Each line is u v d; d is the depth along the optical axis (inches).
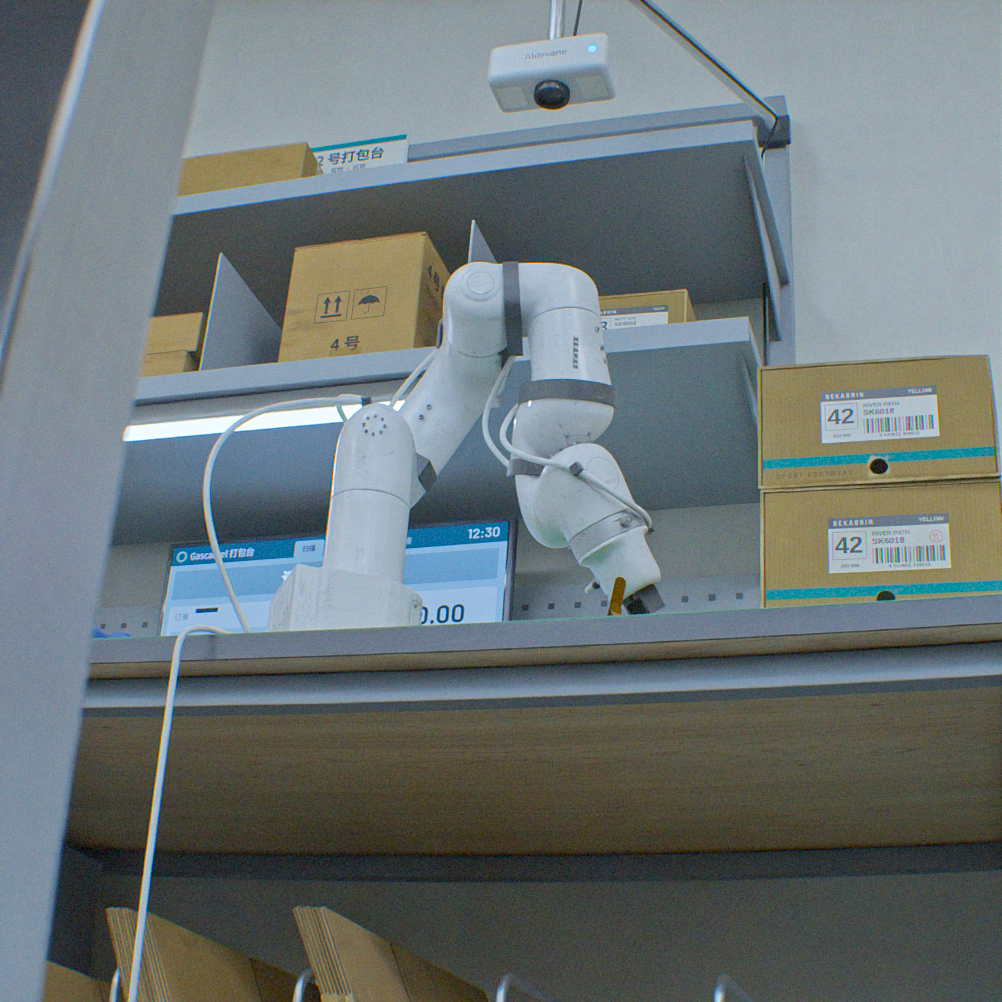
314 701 57.54
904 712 58.67
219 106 116.30
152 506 94.41
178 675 59.53
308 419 80.73
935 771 65.38
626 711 60.04
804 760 64.65
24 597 9.41
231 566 91.12
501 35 111.64
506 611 84.55
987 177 95.73
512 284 66.87
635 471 86.70
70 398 10.08
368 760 68.04
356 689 57.29
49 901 9.36
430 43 113.18
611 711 60.13
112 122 10.78
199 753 68.96
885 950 77.72
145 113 11.25
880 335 93.01
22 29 10.71
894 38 102.30
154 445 87.17
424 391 70.61
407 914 85.42
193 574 91.67
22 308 9.59
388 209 89.20
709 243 90.38
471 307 66.59
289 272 95.47
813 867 77.71
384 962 64.51
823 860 77.73
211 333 83.59
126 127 10.97
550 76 75.49
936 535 54.08
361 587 59.82
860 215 96.99
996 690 56.09
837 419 56.74
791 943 79.20
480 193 87.41
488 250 83.61
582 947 82.06
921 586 53.43
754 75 103.97
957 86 99.29
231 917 88.04
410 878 83.51
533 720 61.64
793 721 60.16
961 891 77.95
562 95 76.15
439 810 74.94
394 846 82.30
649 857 80.24
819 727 60.68
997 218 94.28
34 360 9.69
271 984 69.81
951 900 77.89
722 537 90.18
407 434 64.40
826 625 52.04
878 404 56.60
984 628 50.81
